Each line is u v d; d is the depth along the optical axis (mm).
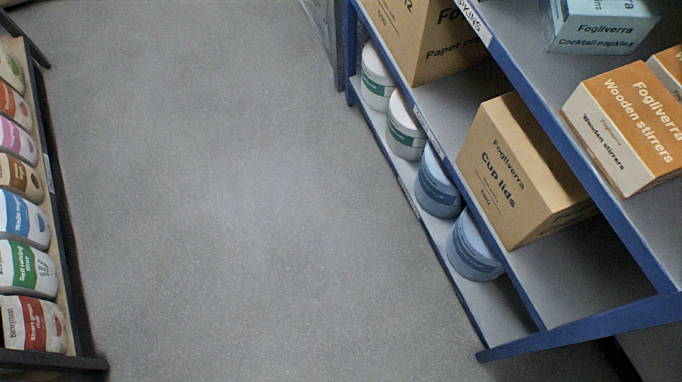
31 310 1216
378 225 1665
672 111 569
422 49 1027
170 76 1955
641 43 701
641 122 563
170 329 1529
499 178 891
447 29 999
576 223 1004
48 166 1586
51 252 1437
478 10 734
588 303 934
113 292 1583
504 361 1469
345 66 1666
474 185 1013
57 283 1387
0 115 1496
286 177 1750
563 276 957
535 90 671
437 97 1145
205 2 2124
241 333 1519
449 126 1111
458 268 1350
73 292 1585
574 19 631
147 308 1558
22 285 1238
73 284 1596
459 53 1101
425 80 1147
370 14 1242
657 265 566
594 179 617
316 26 1888
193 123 1857
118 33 2057
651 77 590
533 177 788
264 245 1642
